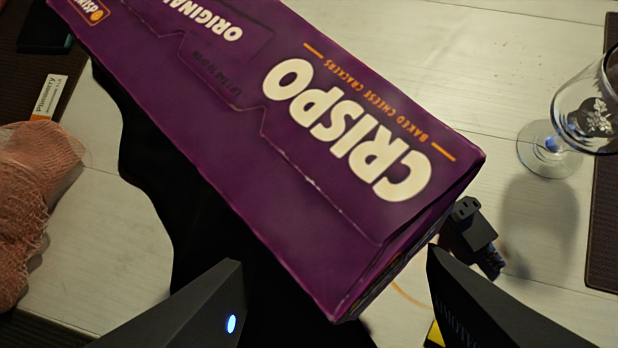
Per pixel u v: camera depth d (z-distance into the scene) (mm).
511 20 424
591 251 345
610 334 326
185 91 123
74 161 420
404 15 441
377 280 99
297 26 128
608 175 362
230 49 127
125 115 429
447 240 365
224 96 120
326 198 104
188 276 364
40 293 396
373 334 348
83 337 376
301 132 112
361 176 105
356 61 120
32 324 385
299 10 460
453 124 397
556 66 402
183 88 124
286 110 115
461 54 419
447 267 103
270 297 332
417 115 110
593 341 326
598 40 405
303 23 128
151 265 391
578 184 365
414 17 439
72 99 462
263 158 111
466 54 418
